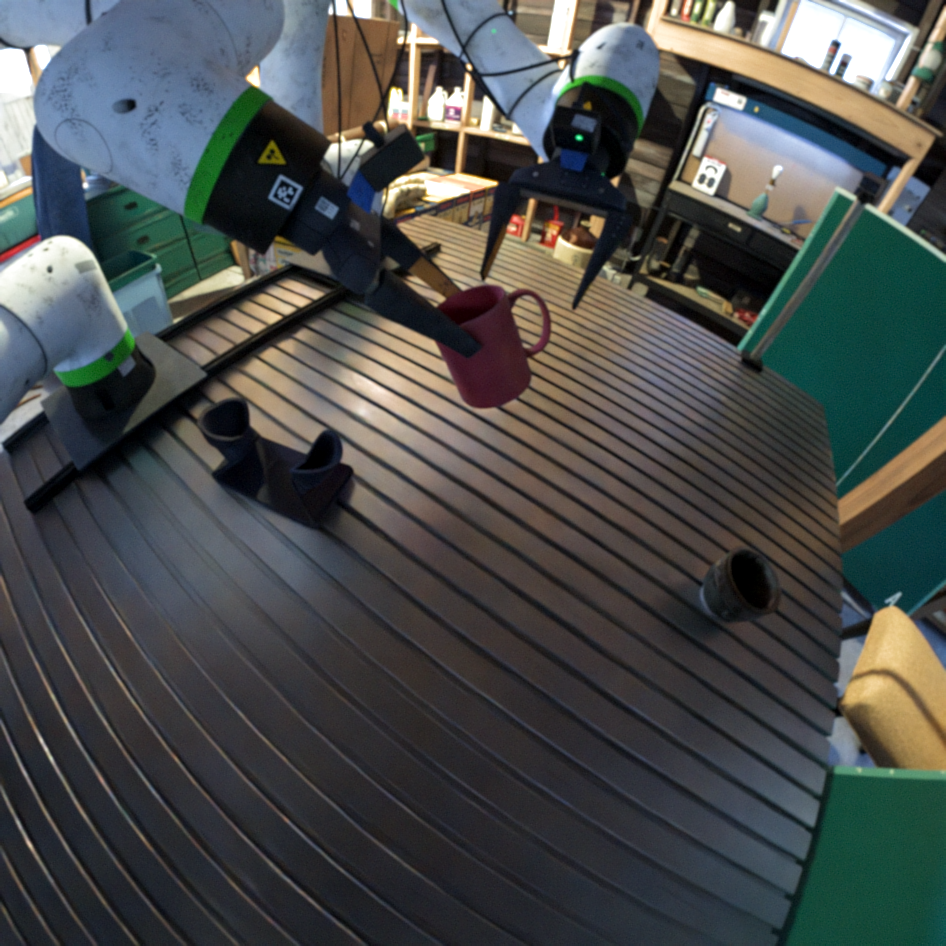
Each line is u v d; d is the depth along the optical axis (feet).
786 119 4.074
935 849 0.761
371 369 2.027
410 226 3.342
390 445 1.727
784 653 1.184
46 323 1.117
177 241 6.998
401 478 1.675
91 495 1.525
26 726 0.963
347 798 0.970
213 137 0.545
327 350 2.118
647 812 0.947
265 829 0.902
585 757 1.035
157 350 1.998
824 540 1.496
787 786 0.894
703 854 0.816
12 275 1.008
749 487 1.684
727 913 0.688
